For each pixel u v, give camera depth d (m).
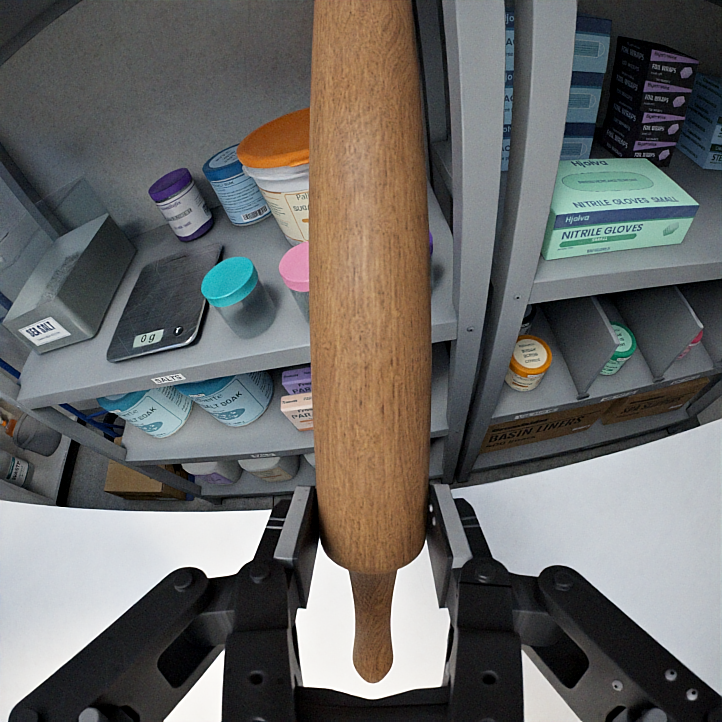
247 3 0.400
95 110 0.497
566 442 1.007
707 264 0.341
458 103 0.217
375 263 0.089
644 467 0.366
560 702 0.245
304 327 0.463
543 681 0.265
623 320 0.748
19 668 0.312
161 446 0.824
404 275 0.091
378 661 0.114
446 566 0.081
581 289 0.384
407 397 0.095
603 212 0.326
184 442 0.819
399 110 0.087
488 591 0.067
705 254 0.346
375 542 0.097
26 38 0.307
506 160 0.494
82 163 0.584
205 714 0.291
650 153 0.449
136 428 0.871
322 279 0.095
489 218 0.299
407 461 0.097
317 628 0.346
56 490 1.291
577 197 0.343
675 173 0.455
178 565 0.411
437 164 0.601
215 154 0.586
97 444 0.735
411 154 0.090
